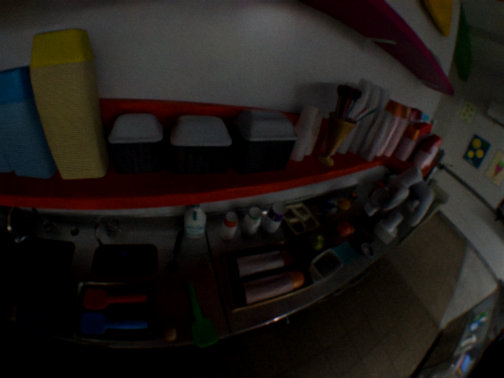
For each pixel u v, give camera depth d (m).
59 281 0.511
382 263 1.328
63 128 0.299
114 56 0.415
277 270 0.580
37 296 0.398
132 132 0.382
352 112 0.743
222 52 0.484
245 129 0.444
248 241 0.759
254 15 0.442
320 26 0.492
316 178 0.525
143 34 0.406
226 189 0.425
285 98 0.615
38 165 0.316
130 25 0.384
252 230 0.763
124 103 0.449
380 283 1.117
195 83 0.516
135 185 0.390
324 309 1.016
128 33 0.394
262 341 0.832
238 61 0.509
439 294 0.676
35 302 0.369
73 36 0.233
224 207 0.855
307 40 0.513
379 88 0.711
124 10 0.358
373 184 1.241
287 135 0.464
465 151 1.442
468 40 0.751
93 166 0.369
